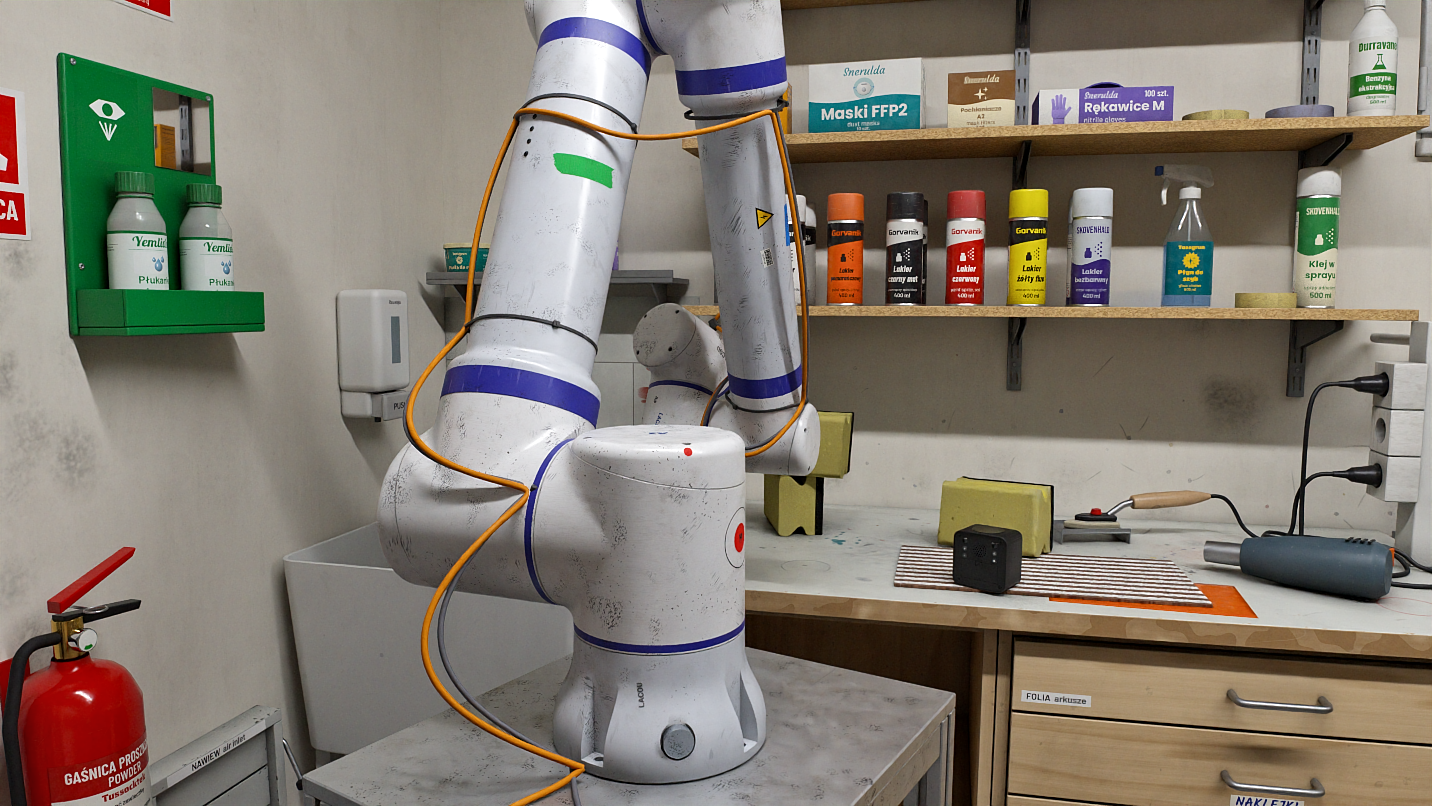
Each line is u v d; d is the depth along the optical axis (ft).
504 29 6.486
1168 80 5.494
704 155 3.562
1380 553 3.996
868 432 6.132
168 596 4.384
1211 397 5.602
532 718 2.946
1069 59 5.618
